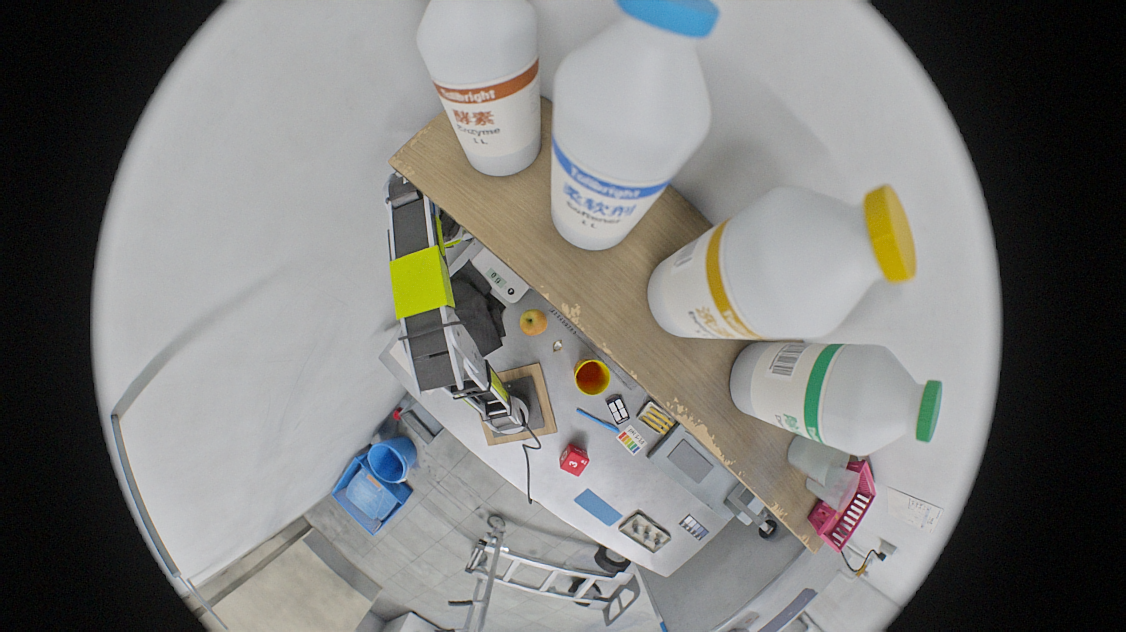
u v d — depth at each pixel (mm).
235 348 289
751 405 231
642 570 963
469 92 150
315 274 408
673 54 68
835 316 86
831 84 57
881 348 98
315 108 194
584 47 87
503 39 110
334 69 170
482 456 733
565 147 137
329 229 373
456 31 98
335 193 333
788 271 94
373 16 140
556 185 192
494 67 131
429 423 1572
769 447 268
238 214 189
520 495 1559
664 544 703
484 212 279
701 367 273
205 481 238
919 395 53
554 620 1506
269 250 277
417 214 318
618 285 276
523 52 129
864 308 151
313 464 900
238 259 226
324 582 1105
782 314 104
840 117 70
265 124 146
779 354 205
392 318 814
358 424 1155
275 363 420
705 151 203
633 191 148
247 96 95
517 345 743
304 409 628
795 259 89
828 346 153
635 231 278
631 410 736
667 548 717
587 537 1544
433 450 1570
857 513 219
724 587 548
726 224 142
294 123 184
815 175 125
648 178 133
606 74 85
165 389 124
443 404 738
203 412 232
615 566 1295
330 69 165
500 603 1517
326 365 626
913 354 99
